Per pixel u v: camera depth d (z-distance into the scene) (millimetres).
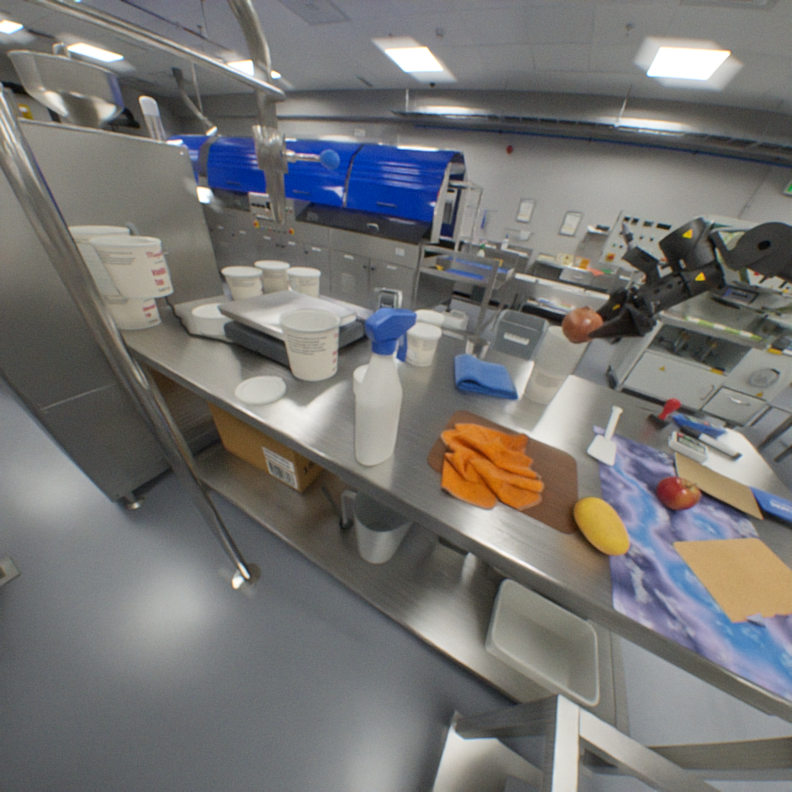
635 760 318
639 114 3128
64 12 258
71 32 3346
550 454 568
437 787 617
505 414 672
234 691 805
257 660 870
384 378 391
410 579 934
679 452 642
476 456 526
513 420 656
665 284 438
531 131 3777
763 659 312
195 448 1345
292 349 440
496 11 2194
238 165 3298
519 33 2417
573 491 494
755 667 304
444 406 665
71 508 1164
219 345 762
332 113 4734
